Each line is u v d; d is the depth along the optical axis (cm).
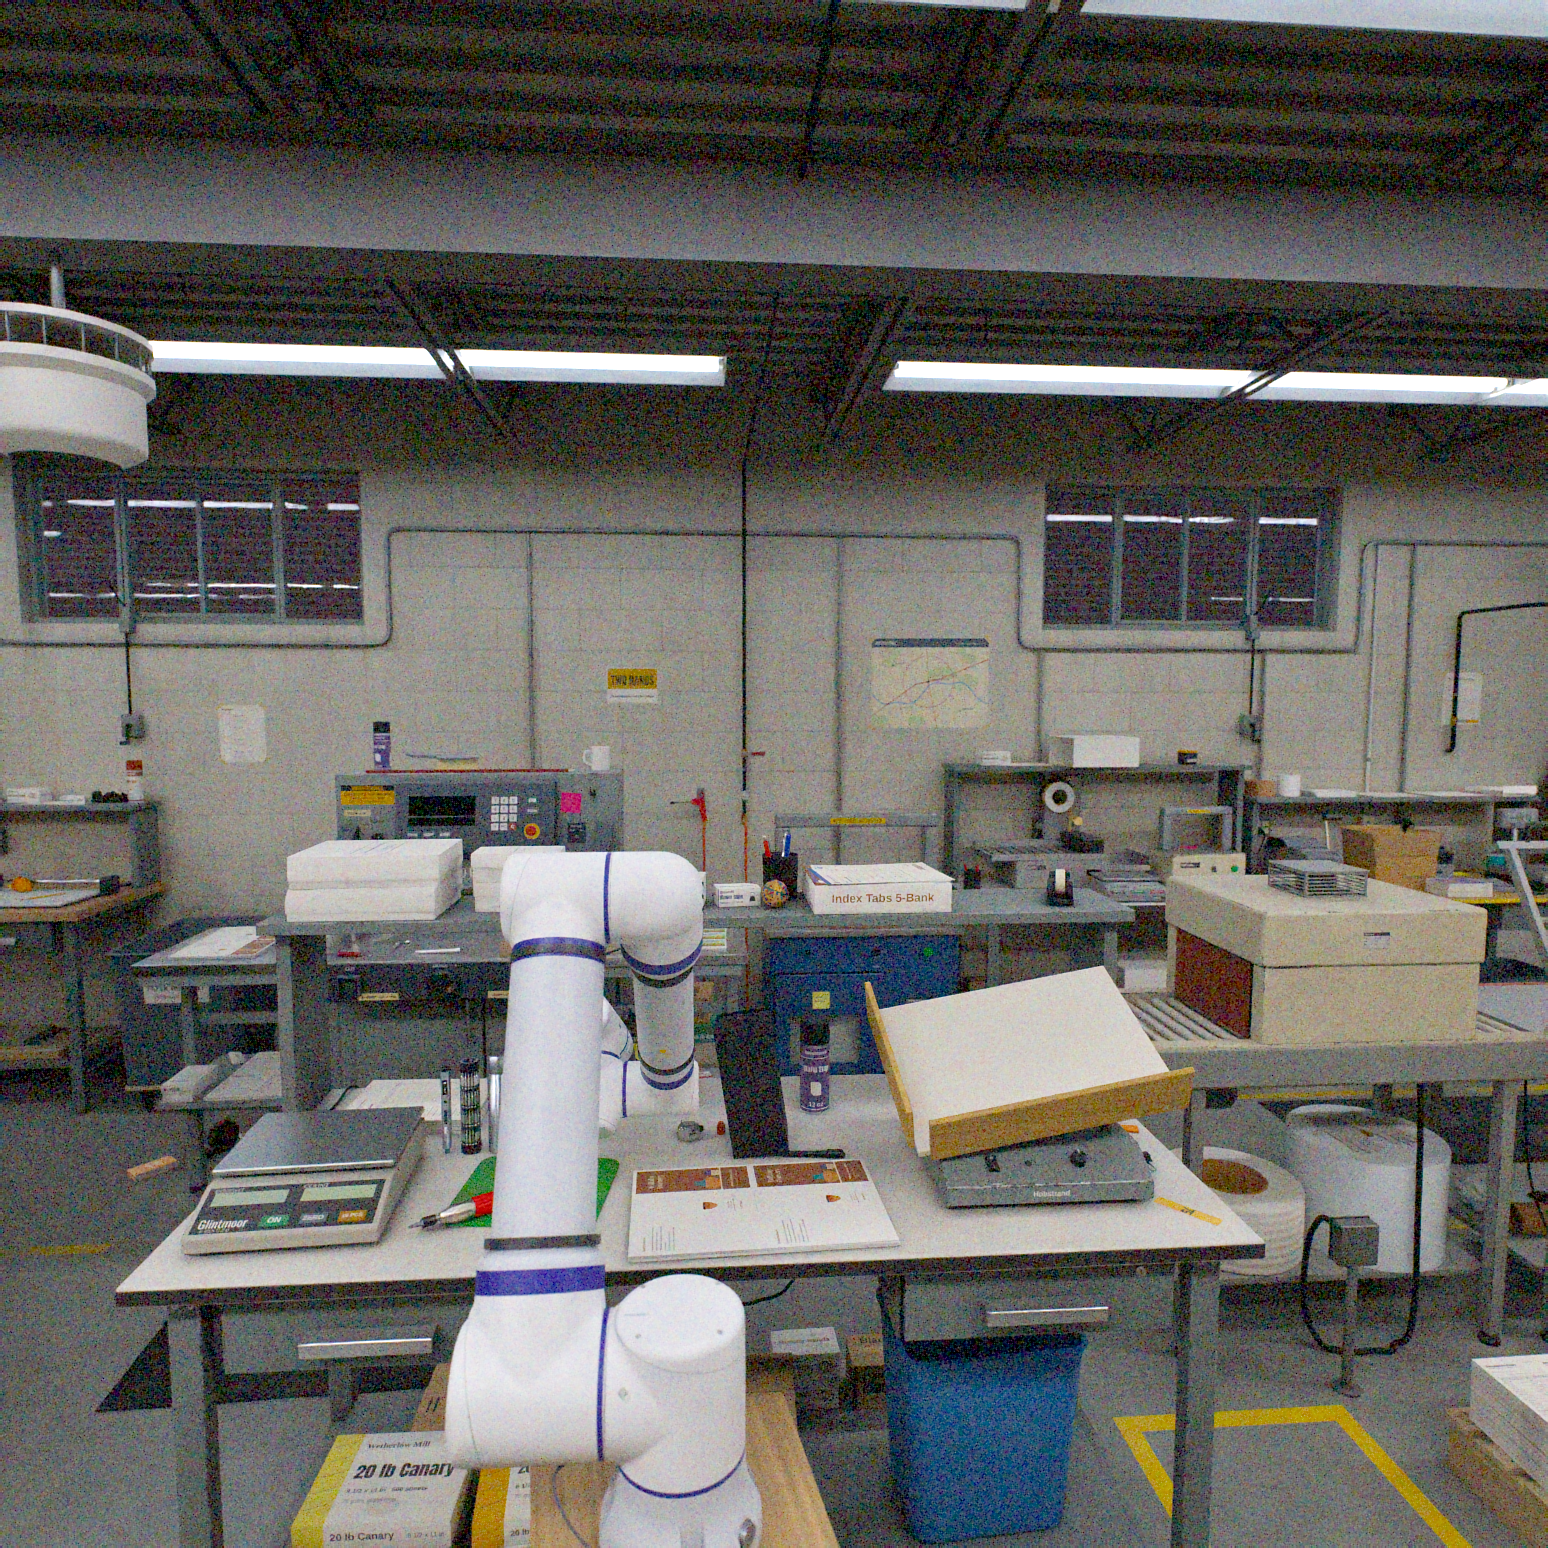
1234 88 245.2
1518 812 481.8
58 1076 457.0
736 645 485.8
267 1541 204.3
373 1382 251.2
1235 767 479.9
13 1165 369.5
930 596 491.0
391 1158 166.2
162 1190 350.7
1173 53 229.7
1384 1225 268.7
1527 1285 294.4
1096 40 227.4
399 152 205.7
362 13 216.0
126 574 469.5
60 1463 225.1
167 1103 326.3
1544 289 219.6
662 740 486.8
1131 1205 168.5
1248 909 257.3
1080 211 217.2
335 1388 215.5
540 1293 113.0
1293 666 508.1
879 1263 152.7
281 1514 211.0
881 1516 187.0
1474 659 515.1
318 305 377.2
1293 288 219.2
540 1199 118.5
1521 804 499.7
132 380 203.0
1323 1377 254.2
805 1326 274.7
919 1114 174.5
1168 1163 183.9
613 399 471.8
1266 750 510.7
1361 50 230.8
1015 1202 166.4
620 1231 160.1
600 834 371.5
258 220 204.7
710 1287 120.5
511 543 473.7
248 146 203.4
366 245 200.1
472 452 468.9
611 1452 109.7
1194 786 509.3
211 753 471.2
